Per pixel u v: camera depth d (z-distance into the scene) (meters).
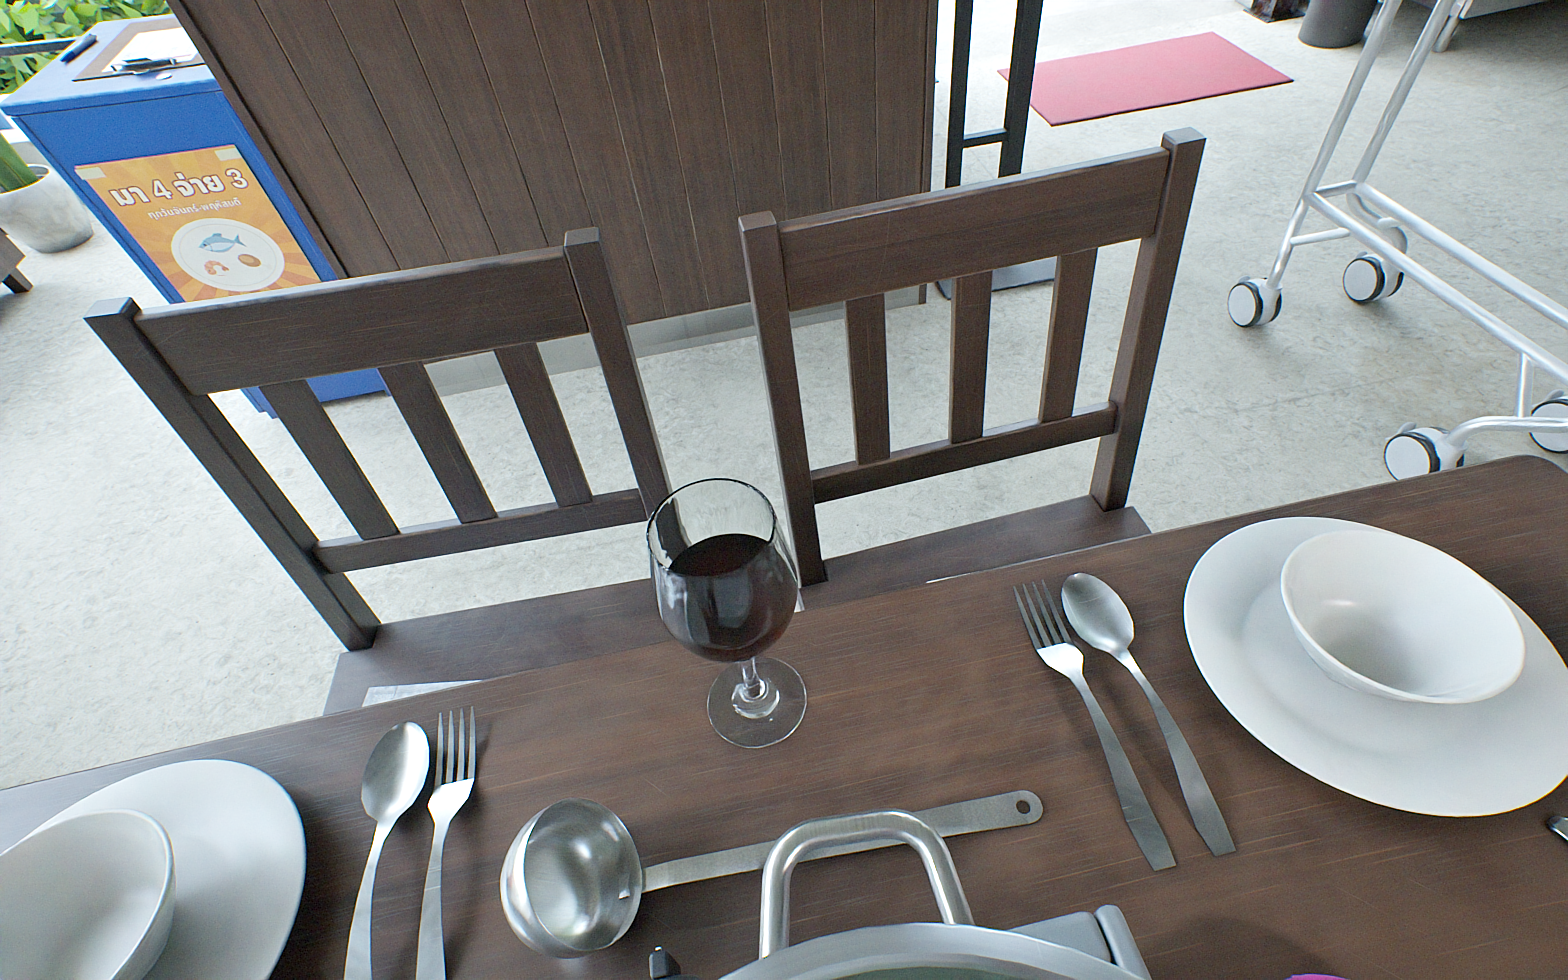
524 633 0.918
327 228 1.599
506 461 1.768
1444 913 0.401
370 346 0.692
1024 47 1.777
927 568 0.931
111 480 1.837
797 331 1.994
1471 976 0.384
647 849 0.452
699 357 1.957
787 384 0.750
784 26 1.496
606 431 1.806
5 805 0.506
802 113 1.621
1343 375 1.727
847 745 0.484
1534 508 0.557
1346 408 1.661
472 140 1.532
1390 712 0.464
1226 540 0.536
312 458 0.765
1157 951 0.399
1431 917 0.400
